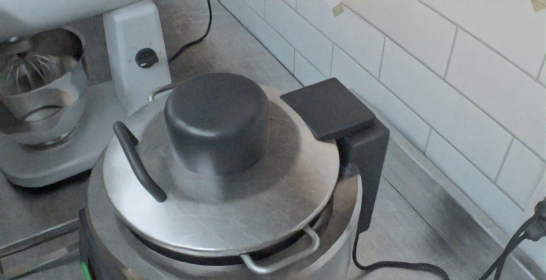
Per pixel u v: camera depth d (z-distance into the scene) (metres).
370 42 0.942
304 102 0.625
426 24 0.791
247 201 0.505
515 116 0.689
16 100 0.796
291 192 0.521
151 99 0.663
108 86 1.097
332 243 0.532
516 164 0.715
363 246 0.852
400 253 0.841
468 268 0.817
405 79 0.886
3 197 0.913
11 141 0.963
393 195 0.936
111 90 1.086
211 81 0.548
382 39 0.906
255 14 1.355
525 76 0.650
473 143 0.784
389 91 0.941
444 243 0.856
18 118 0.823
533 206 0.644
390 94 0.941
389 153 0.926
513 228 0.759
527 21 0.617
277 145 0.562
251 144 0.517
